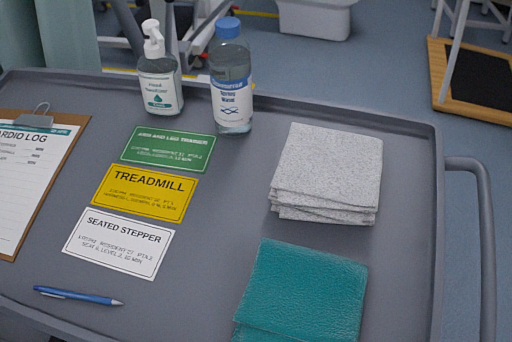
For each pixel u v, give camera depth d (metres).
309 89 2.241
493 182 1.835
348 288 0.563
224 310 0.583
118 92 0.874
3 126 0.821
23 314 0.549
